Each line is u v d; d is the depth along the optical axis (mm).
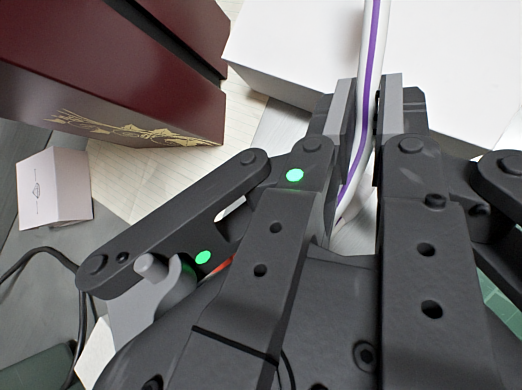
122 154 265
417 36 112
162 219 65
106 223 273
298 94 152
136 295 61
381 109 73
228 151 210
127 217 258
